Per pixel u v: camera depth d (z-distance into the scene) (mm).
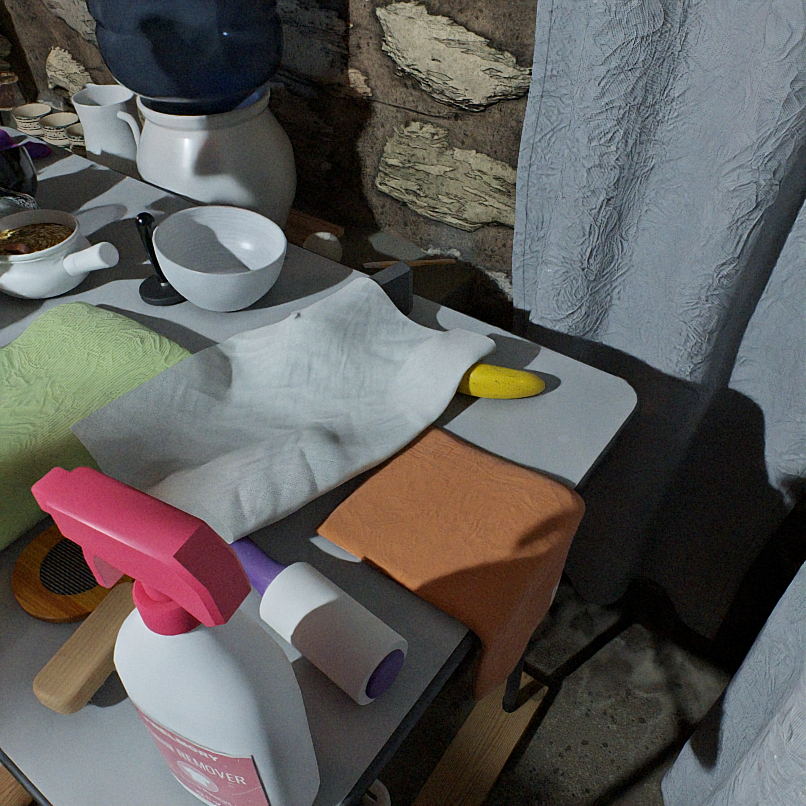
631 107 796
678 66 783
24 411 706
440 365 723
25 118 1490
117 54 1529
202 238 892
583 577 1291
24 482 611
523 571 580
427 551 594
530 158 981
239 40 1283
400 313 796
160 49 1449
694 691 1293
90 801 462
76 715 503
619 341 1020
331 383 740
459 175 1168
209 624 306
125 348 738
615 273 956
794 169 757
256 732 356
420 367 735
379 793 1088
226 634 343
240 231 900
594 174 843
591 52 762
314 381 737
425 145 1173
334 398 734
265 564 548
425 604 564
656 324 931
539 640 1367
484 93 1050
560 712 1267
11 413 704
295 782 412
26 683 520
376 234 1350
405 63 1108
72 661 496
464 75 1051
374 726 495
